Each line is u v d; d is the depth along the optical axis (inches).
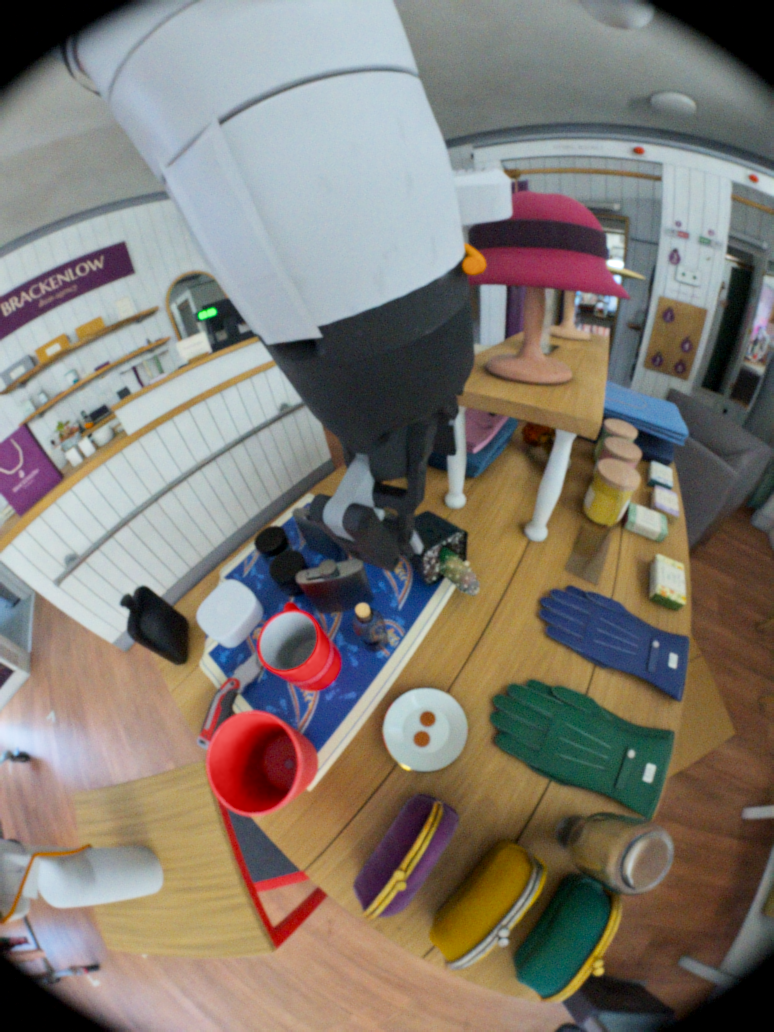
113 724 34.47
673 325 38.20
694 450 28.36
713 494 26.76
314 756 10.06
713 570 40.87
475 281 10.42
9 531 23.24
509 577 16.74
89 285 49.68
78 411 66.16
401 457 4.86
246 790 8.26
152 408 38.63
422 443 4.79
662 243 28.70
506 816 8.05
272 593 18.13
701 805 15.55
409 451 4.99
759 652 26.13
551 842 6.74
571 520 19.19
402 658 14.16
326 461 79.72
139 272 61.40
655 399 23.57
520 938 3.76
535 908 4.70
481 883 5.29
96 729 33.09
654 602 13.40
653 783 6.68
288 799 7.10
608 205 46.94
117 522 40.04
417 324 2.51
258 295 2.07
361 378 2.95
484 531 19.67
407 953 11.96
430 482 24.37
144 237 55.15
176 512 49.69
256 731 10.36
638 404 22.58
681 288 32.21
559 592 15.04
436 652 14.16
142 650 46.57
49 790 20.77
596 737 9.14
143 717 36.28
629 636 12.00
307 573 14.37
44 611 55.67
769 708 18.96
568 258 8.37
